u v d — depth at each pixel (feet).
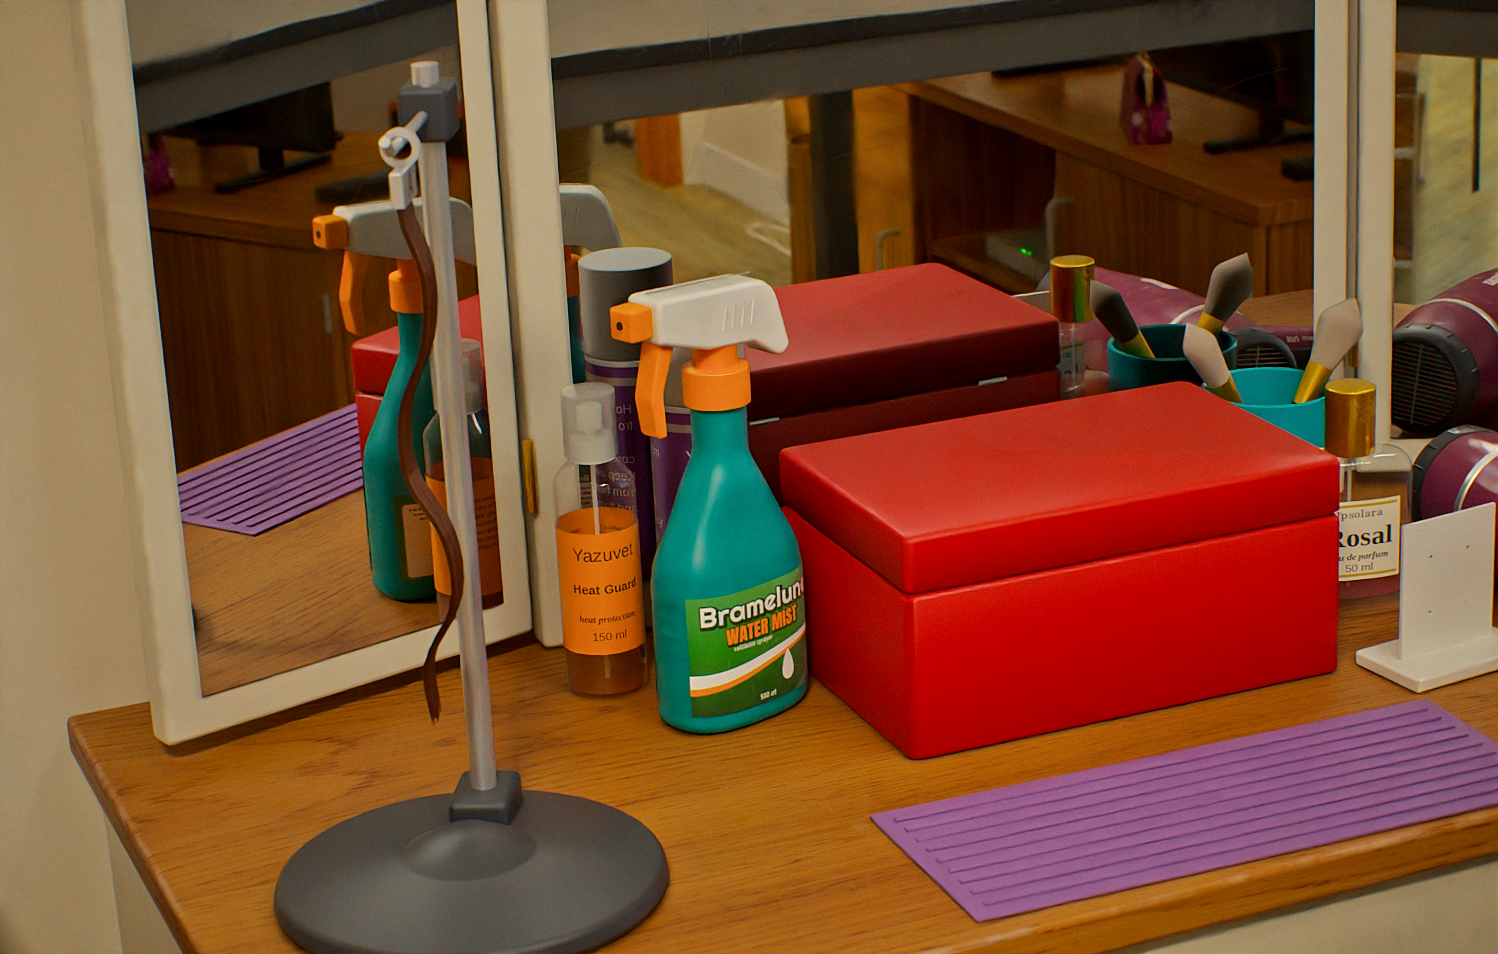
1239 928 4.532
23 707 5.256
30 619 5.218
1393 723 4.933
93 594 5.250
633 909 4.387
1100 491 4.954
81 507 5.200
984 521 4.844
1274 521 5.036
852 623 5.046
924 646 4.851
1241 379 5.770
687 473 4.995
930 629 4.846
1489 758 4.797
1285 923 4.564
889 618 4.893
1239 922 4.529
